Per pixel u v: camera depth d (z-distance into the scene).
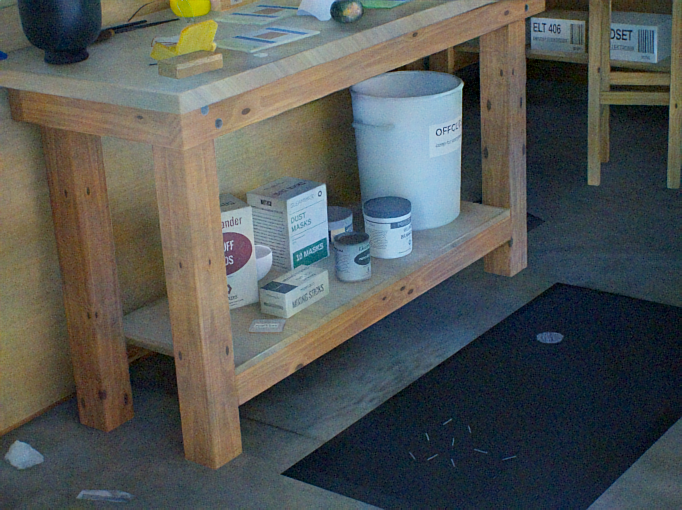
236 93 2.608
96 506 2.798
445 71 5.309
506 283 3.769
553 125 5.179
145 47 2.875
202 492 2.825
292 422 3.087
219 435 2.894
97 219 2.952
